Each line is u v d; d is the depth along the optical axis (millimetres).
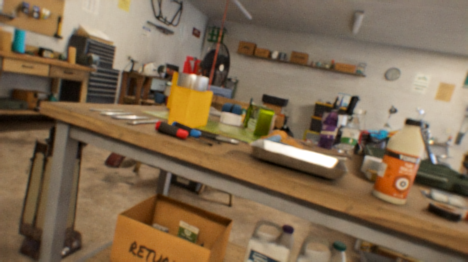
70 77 3648
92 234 1696
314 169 671
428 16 4474
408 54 6368
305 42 7098
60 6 3924
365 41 6640
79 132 896
